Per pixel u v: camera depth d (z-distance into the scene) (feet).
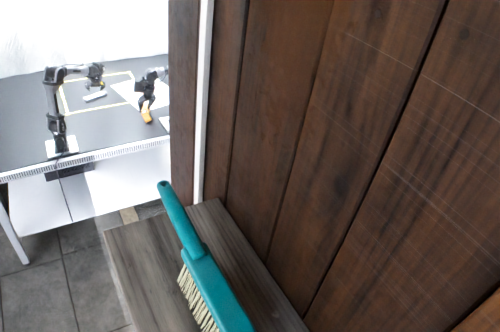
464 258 0.709
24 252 6.449
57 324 5.885
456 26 0.601
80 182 7.684
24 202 6.996
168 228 1.730
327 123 1.011
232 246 1.694
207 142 1.900
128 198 7.503
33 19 7.162
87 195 7.408
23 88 7.254
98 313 6.190
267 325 1.399
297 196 1.250
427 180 0.755
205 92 1.699
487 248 0.655
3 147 5.636
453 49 0.621
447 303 0.773
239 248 1.690
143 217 8.148
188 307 1.418
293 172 1.234
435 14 0.633
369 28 0.786
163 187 1.599
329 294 1.217
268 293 1.517
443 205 0.731
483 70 0.580
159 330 1.324
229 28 1.374
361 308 1.073
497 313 0.588
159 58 9.185
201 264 1.353
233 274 1.572
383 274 0.952
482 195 0.643
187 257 1.378
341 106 0.942
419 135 0.745
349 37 0.849
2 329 5.607
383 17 0.743
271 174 1.379
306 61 1.016
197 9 1.600
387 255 0.922
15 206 6.875
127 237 1.653
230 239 1.726
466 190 0.673
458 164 0.676
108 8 7.908
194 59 1.782
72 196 7.325
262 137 1.363
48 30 7.507
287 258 1.429
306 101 1.079
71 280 6.621
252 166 1.505
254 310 1.445
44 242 7.199
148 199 7.557
